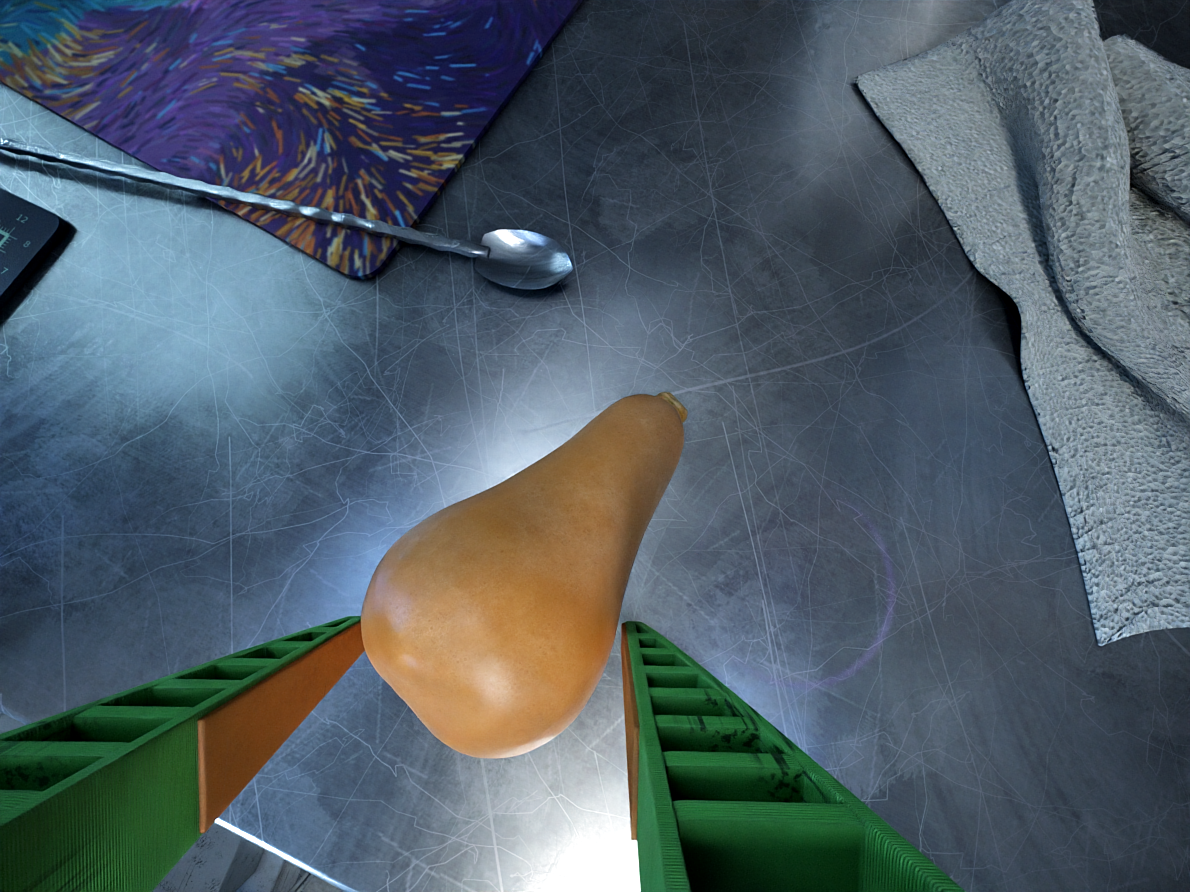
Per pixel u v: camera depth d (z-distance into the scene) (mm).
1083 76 177
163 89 196
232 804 150
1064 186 184
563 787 154
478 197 196
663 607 166
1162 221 198
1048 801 159
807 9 222
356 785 152
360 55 203
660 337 187
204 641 159
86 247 185
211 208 190
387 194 191
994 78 202
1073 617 171
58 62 197
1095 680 167
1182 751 164
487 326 185
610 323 187
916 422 184
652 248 194
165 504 167
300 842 148
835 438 181
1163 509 177
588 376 182
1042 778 160
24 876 55
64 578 161
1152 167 185
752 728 76
